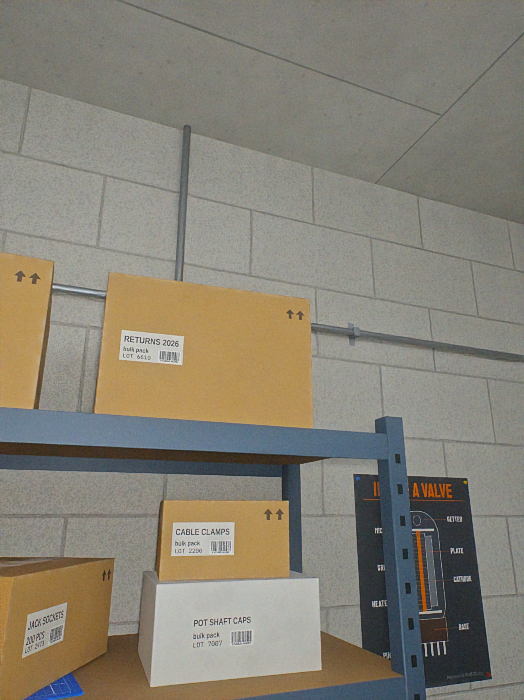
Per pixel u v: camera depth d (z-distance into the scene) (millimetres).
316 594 816
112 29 1140
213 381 840
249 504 850
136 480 1122
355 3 1082
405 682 758
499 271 1774
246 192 1458
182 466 1160
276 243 1447
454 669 1280
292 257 1454
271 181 1504
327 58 1210
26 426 661
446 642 1293
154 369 814
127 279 844
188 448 733
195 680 728
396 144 1488
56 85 1287
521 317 1749
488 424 1556
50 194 1233
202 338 856
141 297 843
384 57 1207
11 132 1241
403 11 1099
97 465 1093
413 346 1531
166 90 1301
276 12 1100
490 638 1347
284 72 1247
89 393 1136
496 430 1561
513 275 1796
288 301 929
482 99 1329
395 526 824
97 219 1261
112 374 791
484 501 1467
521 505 1515
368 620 1231
